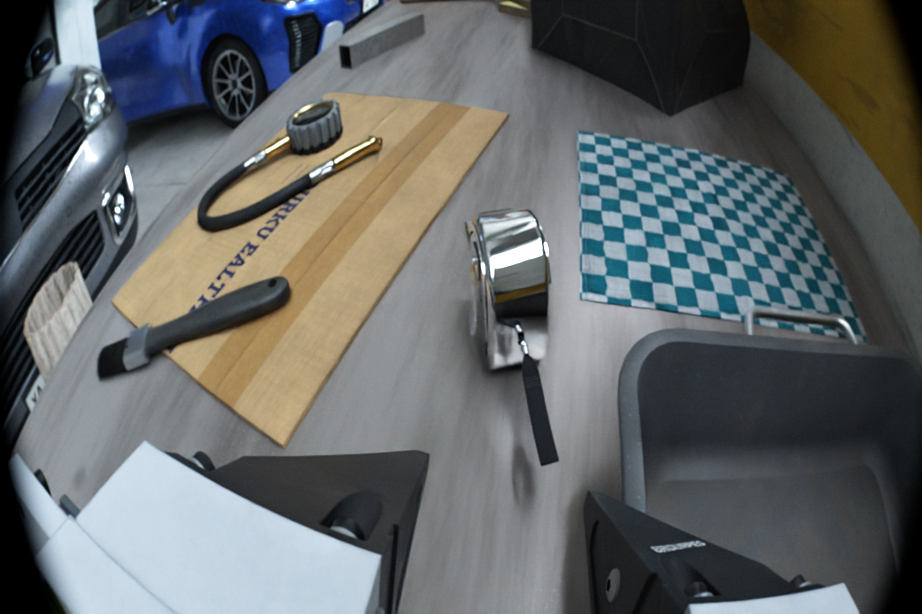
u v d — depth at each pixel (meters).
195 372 0.293
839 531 0.185
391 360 0.305
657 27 0.539
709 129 0.550
